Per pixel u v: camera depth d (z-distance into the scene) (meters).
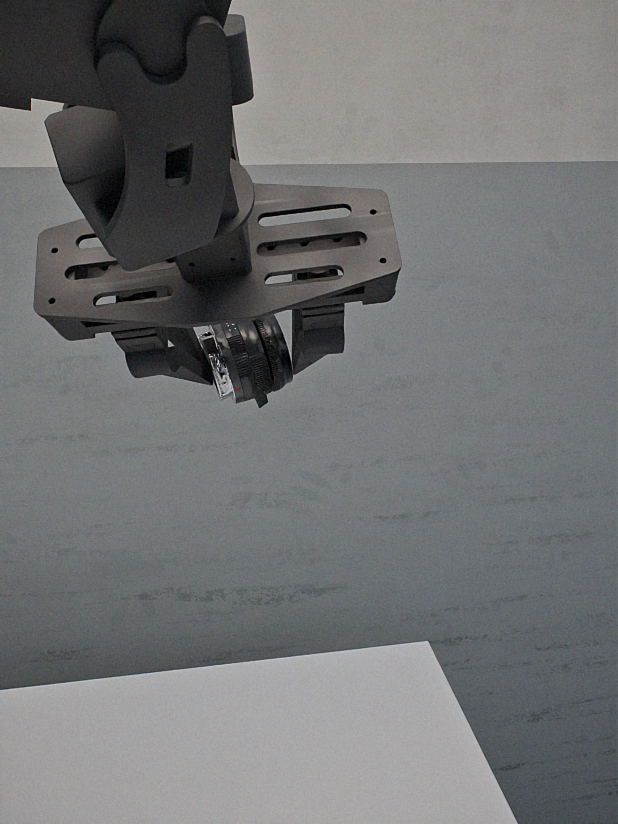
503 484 0.654
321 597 0.666
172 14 0.106
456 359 0.602
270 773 0.384
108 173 0.145
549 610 0.716
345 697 0.448
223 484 0.609
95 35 0.105
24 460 0.573
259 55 0.496
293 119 0.515
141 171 0.133
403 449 0.624
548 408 0.633
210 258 0.199
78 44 0.107
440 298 0.581
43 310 0.210
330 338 0.247
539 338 0.608
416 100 0.523
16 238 0.513
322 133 0.521
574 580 0.707
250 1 0.484
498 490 0.655
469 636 0.711
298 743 0.407
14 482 0.578
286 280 0.555
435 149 0.538
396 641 0.699
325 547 0.647
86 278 0.214
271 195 0.226
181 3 0.105
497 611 0.706
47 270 0.216
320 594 0.665
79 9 0.101
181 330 0.285
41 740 0.416
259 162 0.521
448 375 0.606
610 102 0.547
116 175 0.147
